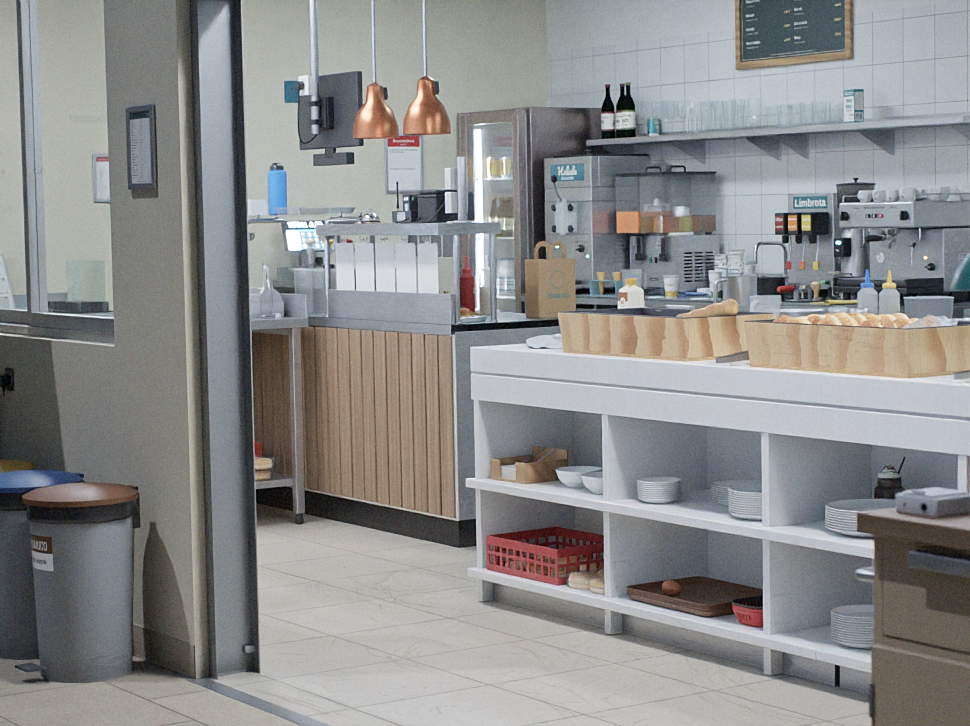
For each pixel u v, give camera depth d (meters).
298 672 6.179
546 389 6.836
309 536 8.794
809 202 10.082
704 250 10.841
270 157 11.173
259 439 9.679
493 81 11.947
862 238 9.782
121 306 6.403
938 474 5.969
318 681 6.054
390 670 6.181
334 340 9.053
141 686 6.034
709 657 6.275
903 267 9.426
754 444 6.617
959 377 5.415
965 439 5.331
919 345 5.551
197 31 5.968
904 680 2.969
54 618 6.088
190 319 6.050
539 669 6.156
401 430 8.637
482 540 7.216
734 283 6.876
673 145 11.235
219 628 6.145
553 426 7.361
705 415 6.176
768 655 6.010
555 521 7.386
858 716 5.515
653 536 6.706
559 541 7.400
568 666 6.189
